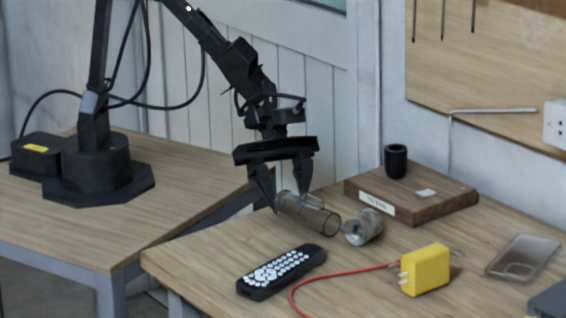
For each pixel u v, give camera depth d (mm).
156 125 3359
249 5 2876
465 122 2204
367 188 2167
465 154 2222
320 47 2690
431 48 2206
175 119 3293
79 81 3424
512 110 2066
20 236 2117
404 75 2309
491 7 2065
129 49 3315
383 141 2402
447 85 2193
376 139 2400
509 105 2080
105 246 2071
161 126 3338
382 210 2135
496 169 2166
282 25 2787
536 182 2094
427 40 2210
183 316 2037
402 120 2342
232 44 2154
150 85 3338
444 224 2092
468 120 2169
